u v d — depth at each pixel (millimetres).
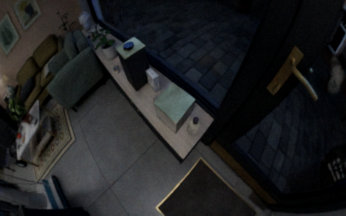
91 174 1024
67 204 812
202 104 808
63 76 934
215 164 1063
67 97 1095
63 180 949
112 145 1176
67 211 562
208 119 781
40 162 996
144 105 844
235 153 818
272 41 249
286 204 504
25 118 731
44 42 1162
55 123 1292
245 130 603
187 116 744
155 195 957
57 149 1117
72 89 1110
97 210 852
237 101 528
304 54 176
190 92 853
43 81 1190
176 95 680
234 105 559
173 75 910
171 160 1104
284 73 271
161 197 948
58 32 1432
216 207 869
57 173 976
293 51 206
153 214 873
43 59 1263
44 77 1199
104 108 1383
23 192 357
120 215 854
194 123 622
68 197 865
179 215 862
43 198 582
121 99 1432
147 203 922
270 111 409
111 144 1181
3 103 732
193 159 1099
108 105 1401
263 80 367
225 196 908
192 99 665
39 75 1274
